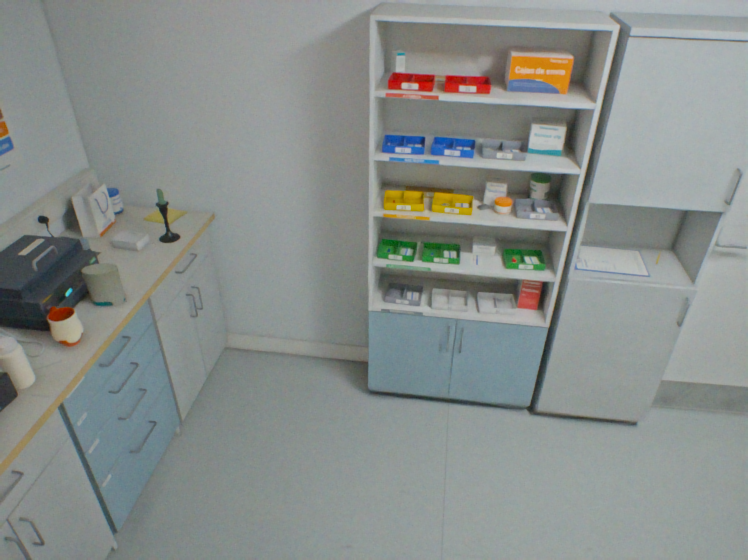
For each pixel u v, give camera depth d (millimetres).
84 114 2621
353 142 2525
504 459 2684
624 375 2638
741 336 2679
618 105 1974
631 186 2129
